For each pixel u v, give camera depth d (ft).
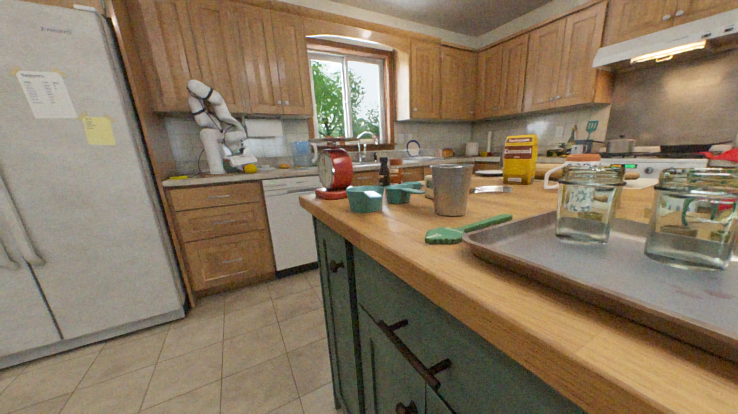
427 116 9.443
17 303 4.235
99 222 4.521
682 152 5.924
